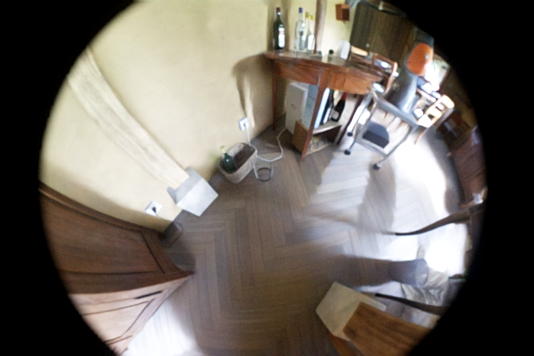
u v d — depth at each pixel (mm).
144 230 564
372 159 1003
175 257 688
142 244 465
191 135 632
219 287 602
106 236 278
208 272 648
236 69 578
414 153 1042
